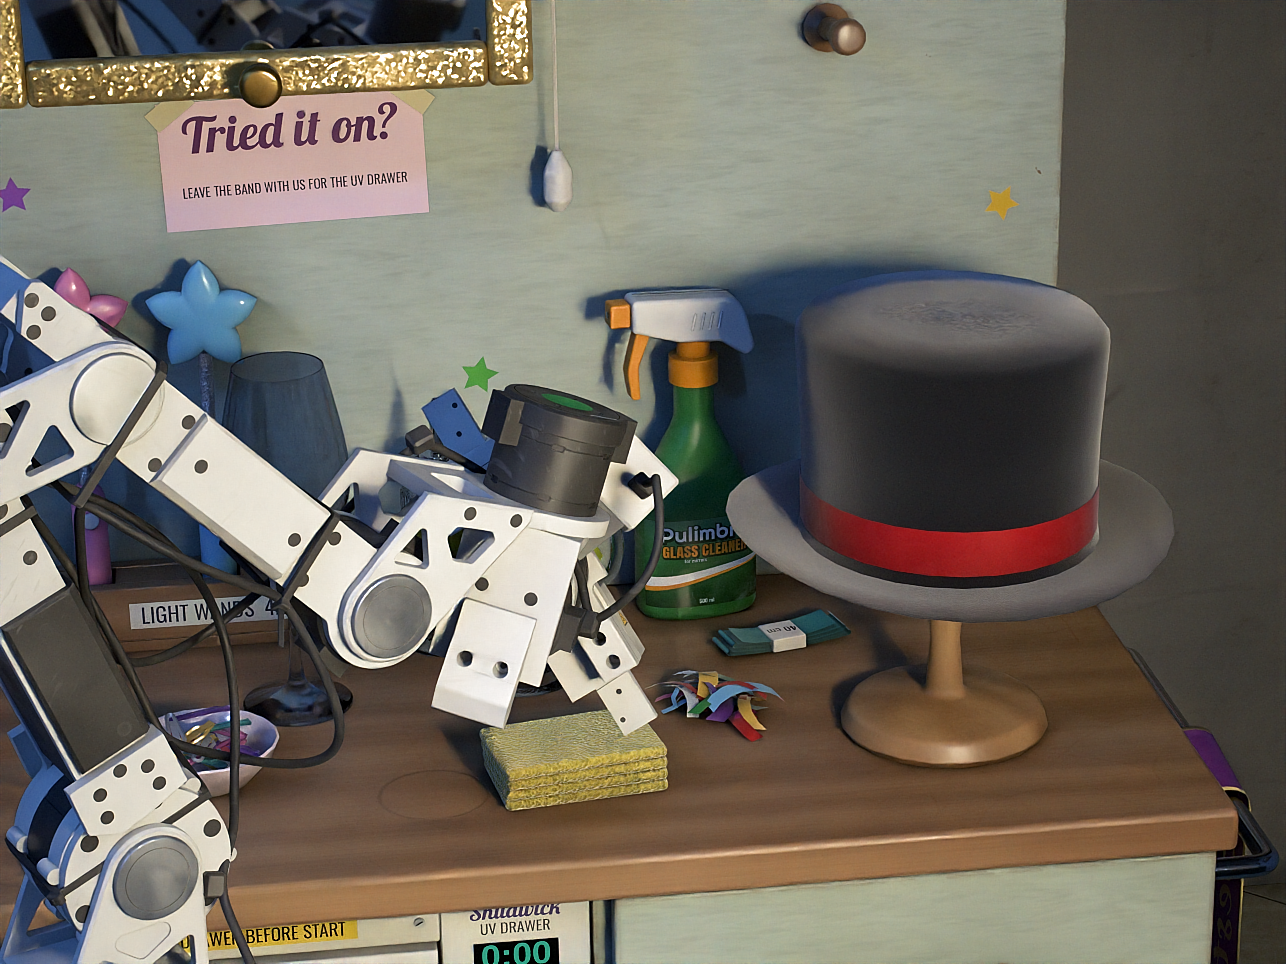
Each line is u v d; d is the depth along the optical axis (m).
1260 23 3.215
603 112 2.109
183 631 2.138
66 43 1.955
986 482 1.854
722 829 1.889
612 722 1.957
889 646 2.129
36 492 2.148
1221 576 3.429
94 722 1.445
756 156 2.134
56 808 1.489
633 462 1.626
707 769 1.963
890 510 1.874
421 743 2.003
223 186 2.091
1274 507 3.408
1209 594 3.434
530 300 2.148
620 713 1.708
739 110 2.121
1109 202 3.260
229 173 2.088
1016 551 1.874
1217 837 1.907
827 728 2.014
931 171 2.155
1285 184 3.280
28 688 1.428
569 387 2.174
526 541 1.551
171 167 2.082
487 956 1.894
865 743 1.980
